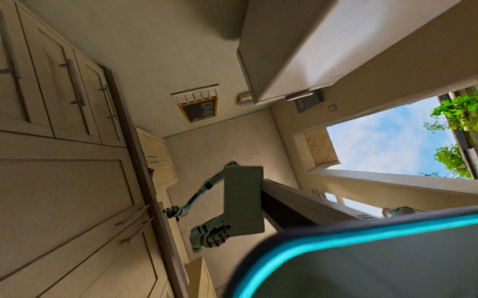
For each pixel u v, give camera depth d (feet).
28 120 0.957
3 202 0.737
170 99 3.610
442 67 2.398
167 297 1.781
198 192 3.741
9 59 0.873
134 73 2.388
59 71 1.340
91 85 1.689
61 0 1.281
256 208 2.597
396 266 0.199
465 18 2.081
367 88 3.500
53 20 1.394
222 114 6.456
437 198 2.964
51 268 0.816
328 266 0.199
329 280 0.177
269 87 1.878
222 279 6.596
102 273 1.105
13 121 0.870
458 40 2.187
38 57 1.164
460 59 2.222
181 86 3.221
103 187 1.387
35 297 0.722
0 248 0.680
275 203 2.062
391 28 1.420
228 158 7.383
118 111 2.039
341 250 0.233
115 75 2.153
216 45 2.407
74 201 1.081
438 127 9.873
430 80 2.559
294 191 1.761
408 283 0.171
